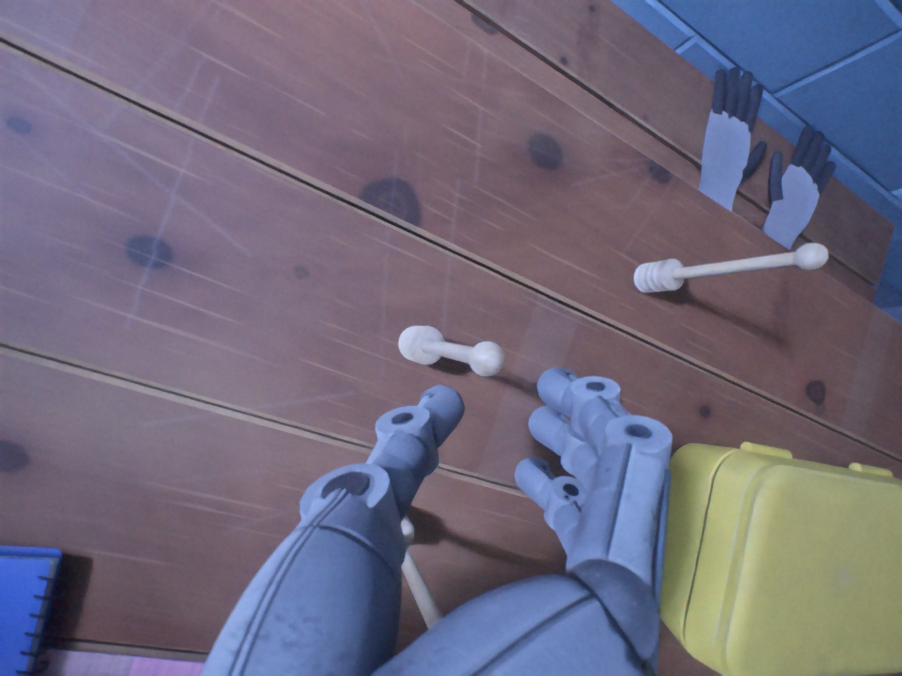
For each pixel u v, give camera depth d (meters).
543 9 0.596
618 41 0.638
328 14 0.226
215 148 0.212
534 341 0.276
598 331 0.292
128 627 0.209
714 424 0.332
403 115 0.241
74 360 0.198
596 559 0.084
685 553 0.280
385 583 0.080
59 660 0.199
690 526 0.281
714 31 0.730
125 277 0.203
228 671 0.062
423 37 0.243
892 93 0.726
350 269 0.236
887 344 0.398
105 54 0.196
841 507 0.268
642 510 0.096
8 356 0.189
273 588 0.071
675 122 0.680
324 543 0.080
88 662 0.203
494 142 0.260
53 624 0.199
